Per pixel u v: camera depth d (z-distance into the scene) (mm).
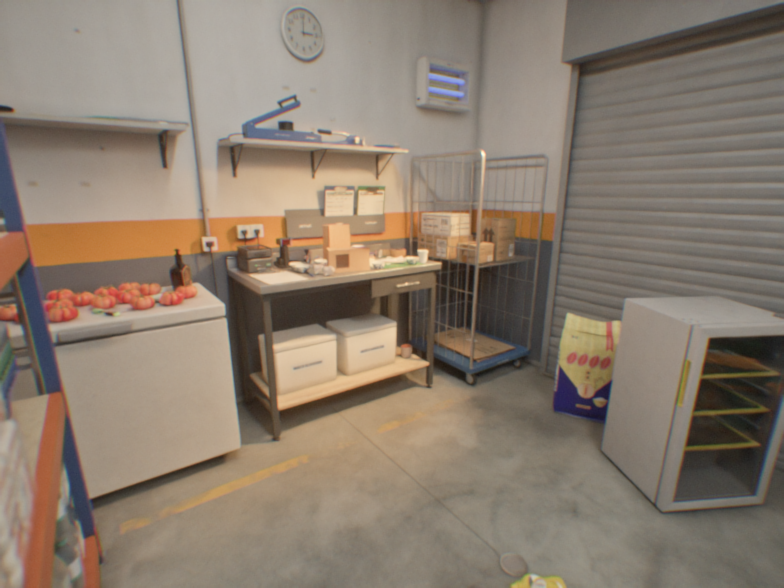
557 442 2328
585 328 2499
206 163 2341
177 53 2151
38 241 1999
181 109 2215
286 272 2391
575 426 2486
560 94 2817
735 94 2057
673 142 2306
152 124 1942
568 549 1635
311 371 2524
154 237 2274
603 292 2734
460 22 3110
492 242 2903
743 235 2104
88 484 1784
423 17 2923
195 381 1948
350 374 2701
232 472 2081
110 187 2113
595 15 2370
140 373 1805
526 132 3074
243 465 2134
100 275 2171
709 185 2196
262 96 2432
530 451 2248
